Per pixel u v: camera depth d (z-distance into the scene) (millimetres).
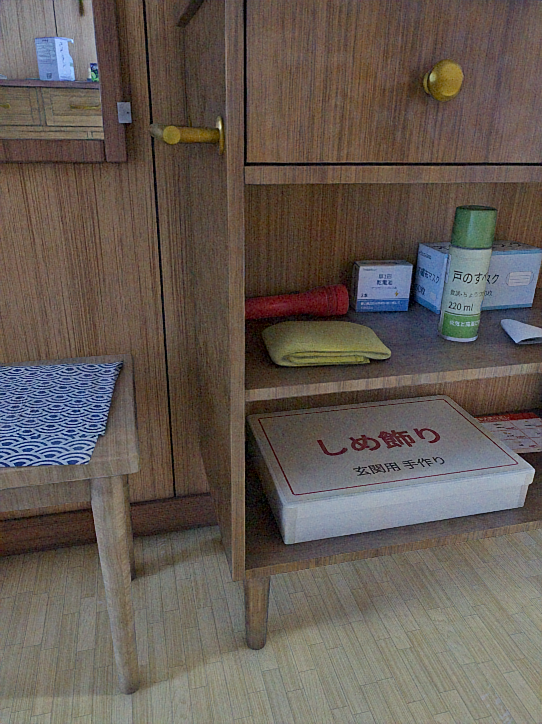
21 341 855
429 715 729
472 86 541
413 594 917
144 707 733
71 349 878
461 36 520
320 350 670
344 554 740
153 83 763
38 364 786
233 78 486
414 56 517
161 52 751
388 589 926
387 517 776
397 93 526
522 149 579
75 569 956
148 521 1023
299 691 757
